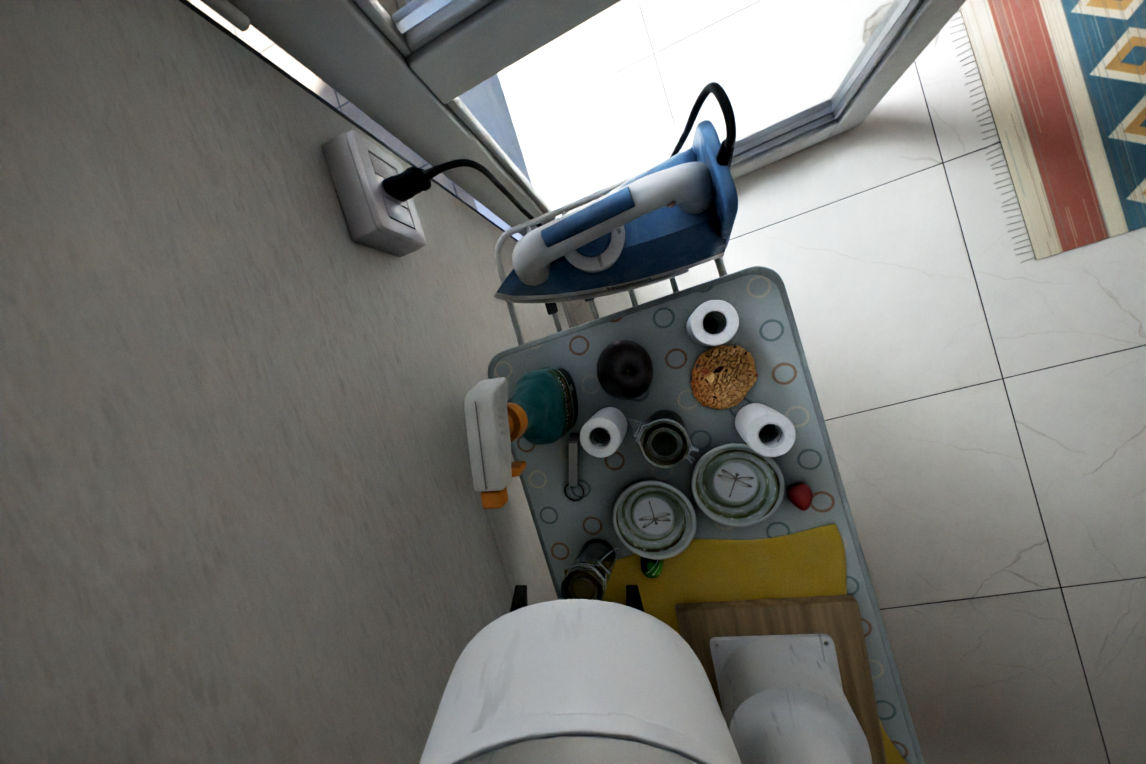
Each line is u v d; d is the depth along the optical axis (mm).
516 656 102
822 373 1211
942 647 1210
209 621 221
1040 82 1022
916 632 1223
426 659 356
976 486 1147
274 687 241
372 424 375
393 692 315
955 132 1076
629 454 505
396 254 483
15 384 180
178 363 242
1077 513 1098
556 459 528
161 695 195
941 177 1093
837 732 385
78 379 199
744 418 425
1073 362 1067
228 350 271
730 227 387
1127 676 1109
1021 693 1174
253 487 262
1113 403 1056
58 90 225
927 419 1159
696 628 488
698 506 469
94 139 234
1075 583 1116
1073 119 1014
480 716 89
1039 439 1101
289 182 364
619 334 492
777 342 452
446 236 636
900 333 1153
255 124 346
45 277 199
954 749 1231
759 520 453
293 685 251
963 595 1183
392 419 402
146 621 198
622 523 501
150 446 218
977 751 1217
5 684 156
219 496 242
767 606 467
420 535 393
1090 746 1147
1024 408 1102
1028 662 1161
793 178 1176
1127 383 1045
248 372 280
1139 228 1009
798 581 472
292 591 266
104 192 231
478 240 760
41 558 173
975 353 1116
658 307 478
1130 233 1014
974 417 1132
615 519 493
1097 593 1106
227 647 225
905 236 1126
